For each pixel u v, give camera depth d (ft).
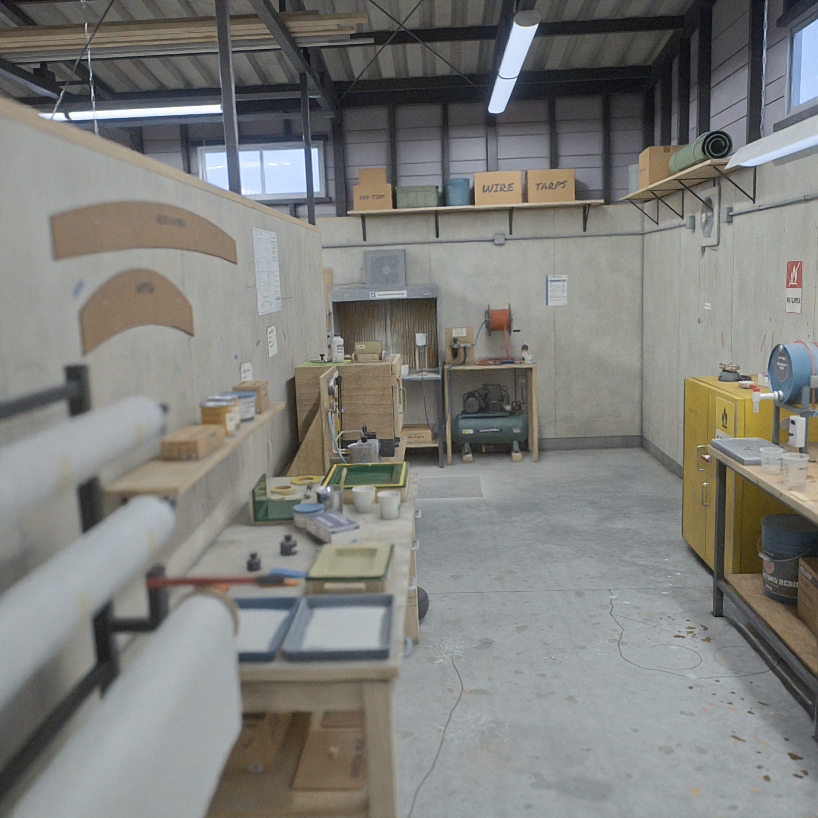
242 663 6.686
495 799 9.142
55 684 5.862
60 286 6.145
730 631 13.092
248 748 7.467
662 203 23.430
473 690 11.562
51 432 4.181
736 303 17.878
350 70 24.400
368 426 14.877
